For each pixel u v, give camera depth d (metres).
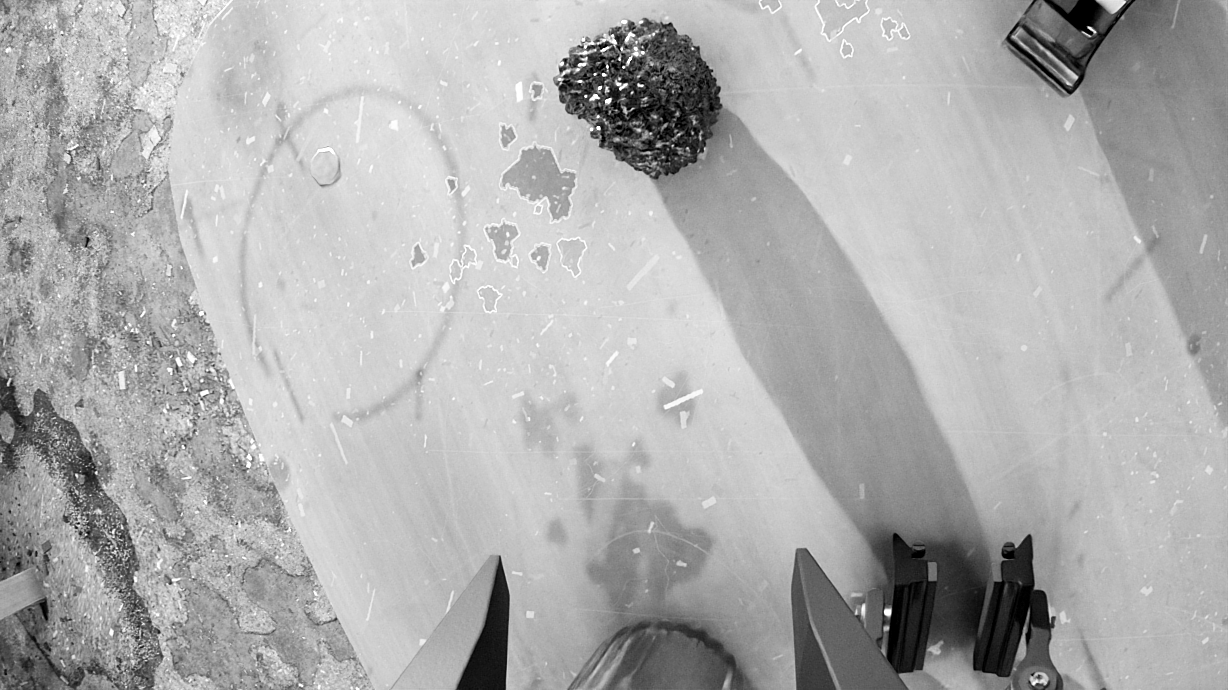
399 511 0.361
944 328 0.291
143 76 1.266
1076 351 0.279
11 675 1.680
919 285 0.291
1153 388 0.273
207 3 1.211
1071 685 0.297
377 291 0.347
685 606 0.333
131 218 1.314
